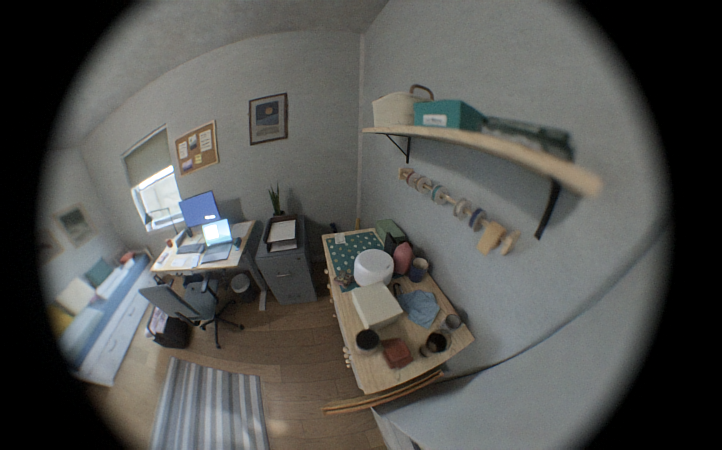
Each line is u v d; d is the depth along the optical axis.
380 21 0.423
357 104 1.181
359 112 1.232
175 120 0.572
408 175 0.673
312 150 1.331
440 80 0.377
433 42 0.272
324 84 0.994
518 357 0.172
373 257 0.657
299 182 1.461
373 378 0.336
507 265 0.320
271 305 1.419
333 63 0.873
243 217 1.453
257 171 1.270
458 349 0.377
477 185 0.414
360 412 0.585
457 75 0.293
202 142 0.870
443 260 0.637
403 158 0.826
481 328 0.388
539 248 0.209
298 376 0.831
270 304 1.428
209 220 1.109
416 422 0.171
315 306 1.477
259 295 1.501
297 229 1.235
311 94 1.025
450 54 0.254
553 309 0.133
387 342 0.448
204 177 1.067
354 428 0.455
